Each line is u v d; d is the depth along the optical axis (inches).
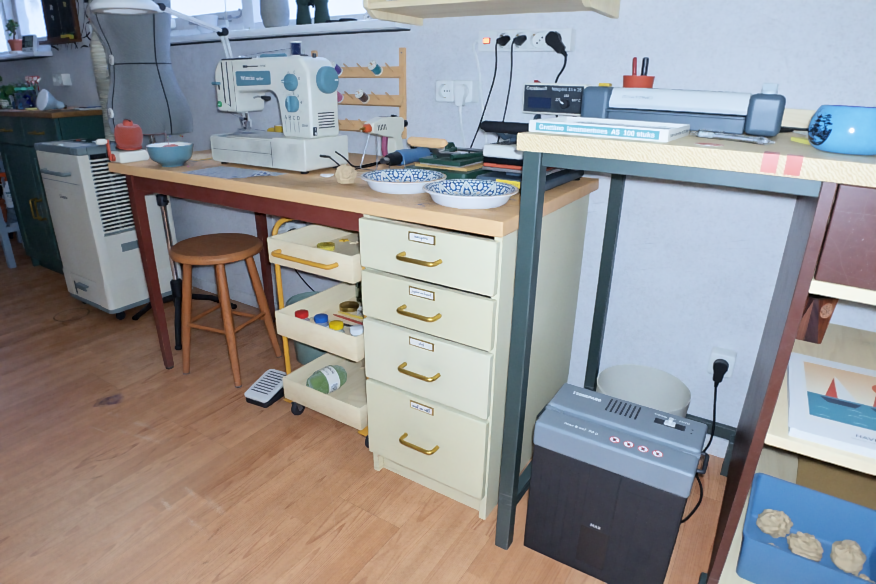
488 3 48.93
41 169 83.33
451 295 43.18
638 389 57.69
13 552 44.82
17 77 121.65
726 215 51.45
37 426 62.04
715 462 58.22
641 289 58.32
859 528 38.30
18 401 66.79
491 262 40.22
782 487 40.86
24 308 94.51
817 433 31.01
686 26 48.19
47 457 56.91
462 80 60.11
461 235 41.21
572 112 52.05
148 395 69.10
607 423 41.98
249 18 79.00
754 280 51.87
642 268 57.55
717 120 36.34
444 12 55.97
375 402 52.15
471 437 46.83
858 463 29.65
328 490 53.75
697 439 39.76
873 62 41.62
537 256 37.40
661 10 48.86
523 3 48.40
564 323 58.51
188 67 86.90
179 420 64.18
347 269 51.03
